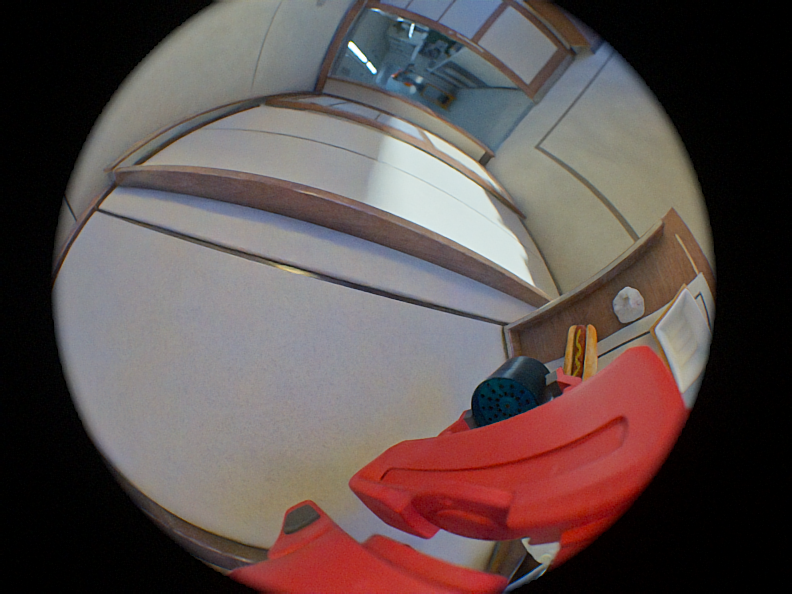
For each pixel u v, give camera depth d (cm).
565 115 61.5
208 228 19.9
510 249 63.8
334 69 93.2
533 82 66.4
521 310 43.9
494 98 154.0
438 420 20.4
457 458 7.0
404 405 20.1
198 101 23.1
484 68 100.5
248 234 22.7
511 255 60.8
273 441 12.4
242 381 14.2
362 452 15.2
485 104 175.8
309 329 20.5
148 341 9.3
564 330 23.8
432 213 47.4
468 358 27.8
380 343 23.3
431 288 32.2
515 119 122.8
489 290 40.5
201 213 20.1
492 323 36.2
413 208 44.4
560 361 22.5
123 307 7.7
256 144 35.3
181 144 23.6
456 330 29.7
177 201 18.2
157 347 9.9
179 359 11.3
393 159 60.4
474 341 30.2
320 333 20.8
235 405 12.6
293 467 11.5
